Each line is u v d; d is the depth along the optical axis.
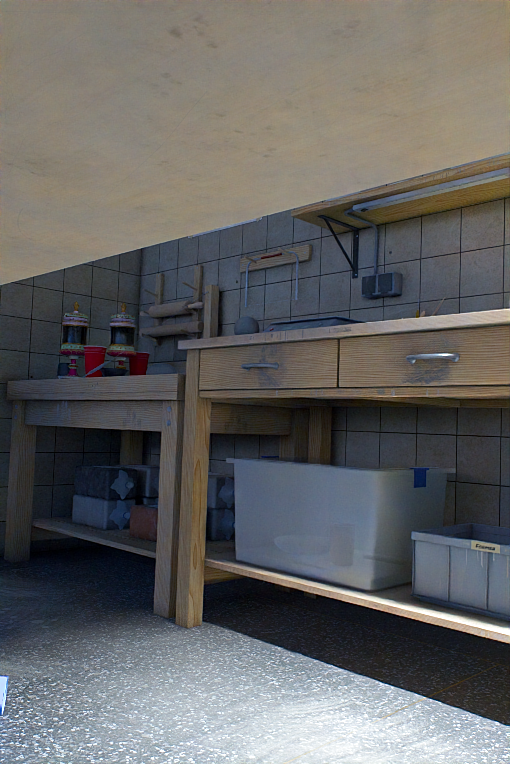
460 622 1.556
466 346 1.524
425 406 2.277
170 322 3.421
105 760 1.277
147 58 0.277
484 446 2.221
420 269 2.434
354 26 0.250
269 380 1.942
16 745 1.323
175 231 0.526
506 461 2.166
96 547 3.406
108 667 1.758
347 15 0.243
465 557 1.663
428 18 0.243
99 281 3.450
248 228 3.068
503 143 0.346
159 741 1.361
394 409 2.470
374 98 0.304
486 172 2.024
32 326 3.195
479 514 2.217
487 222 2.265
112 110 0.325
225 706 1.542
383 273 2.476
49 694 1.573
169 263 3.458
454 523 2.277
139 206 0.468
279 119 0.328
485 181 2.045
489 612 1.600
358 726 1.463
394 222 2.523
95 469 2.932
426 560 1.736
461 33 0.252
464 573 1.662
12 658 1.799
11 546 2.989
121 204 0.465
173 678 1.699
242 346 2.031
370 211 2.425
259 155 0.372
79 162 0.392
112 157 0.383
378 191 2.248
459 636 2.137
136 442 3.434
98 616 2.212
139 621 2.173
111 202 0.462
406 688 1.689
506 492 2.159
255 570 2.035
